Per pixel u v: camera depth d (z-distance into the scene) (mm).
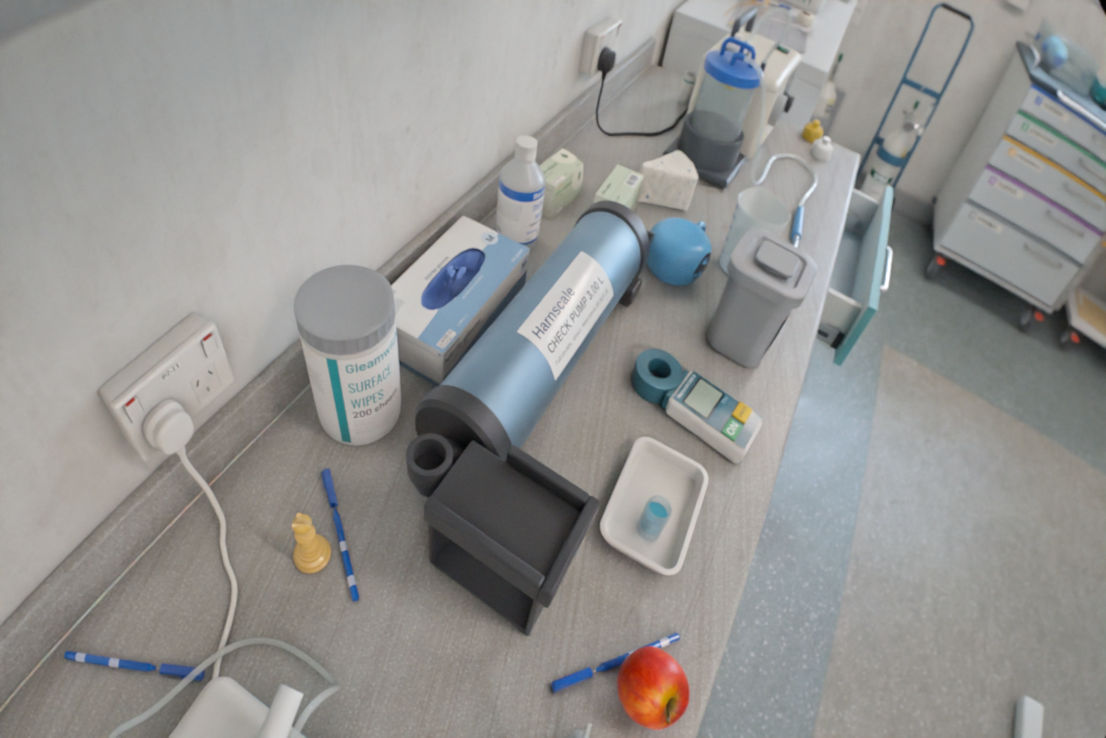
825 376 2176
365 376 619
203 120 472
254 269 600
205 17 432
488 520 526
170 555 588
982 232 2392
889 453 1981
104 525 535
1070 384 2355
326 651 553
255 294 617
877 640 1558
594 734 536
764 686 1456
